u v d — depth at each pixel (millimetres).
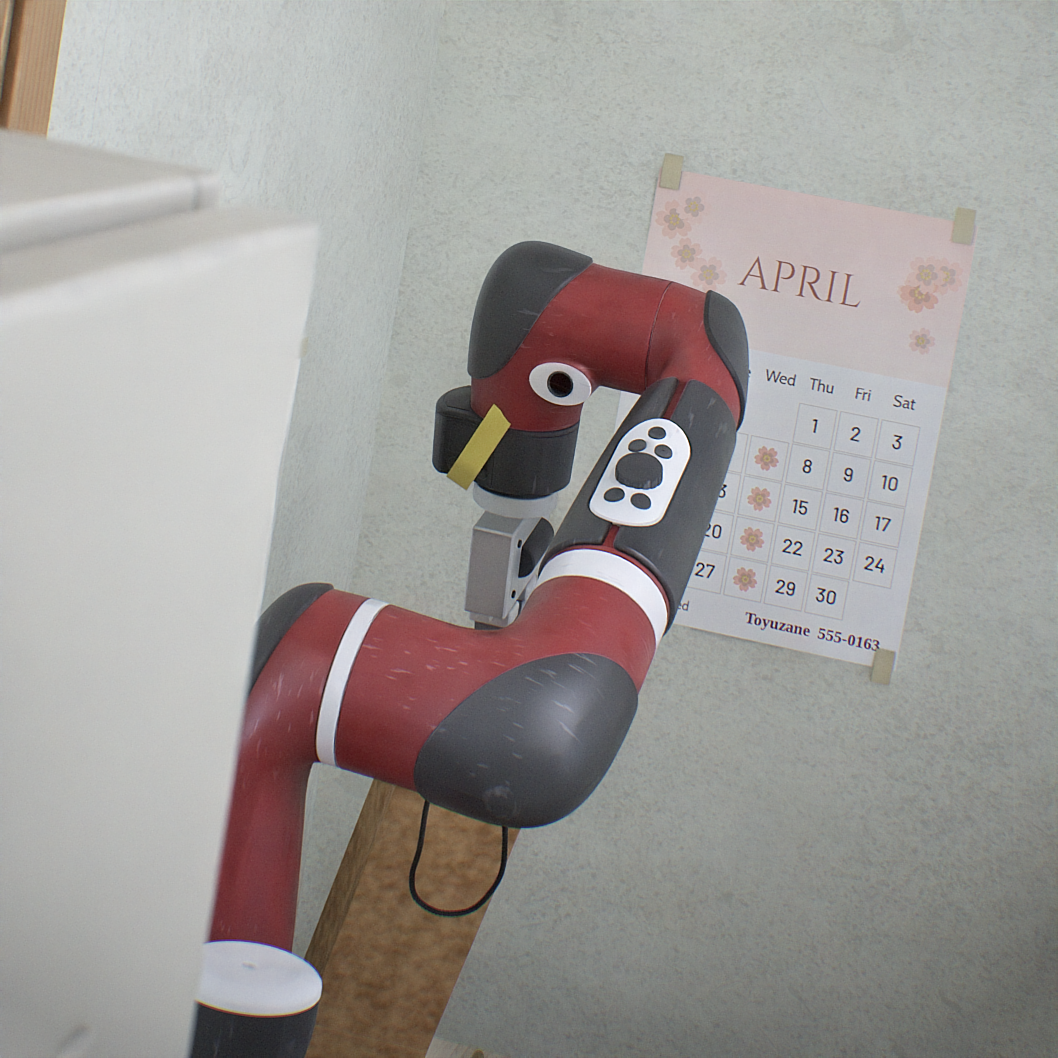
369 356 2571
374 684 1655
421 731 1647
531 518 2063
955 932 2586
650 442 1835
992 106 2517
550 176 2603
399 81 2485
